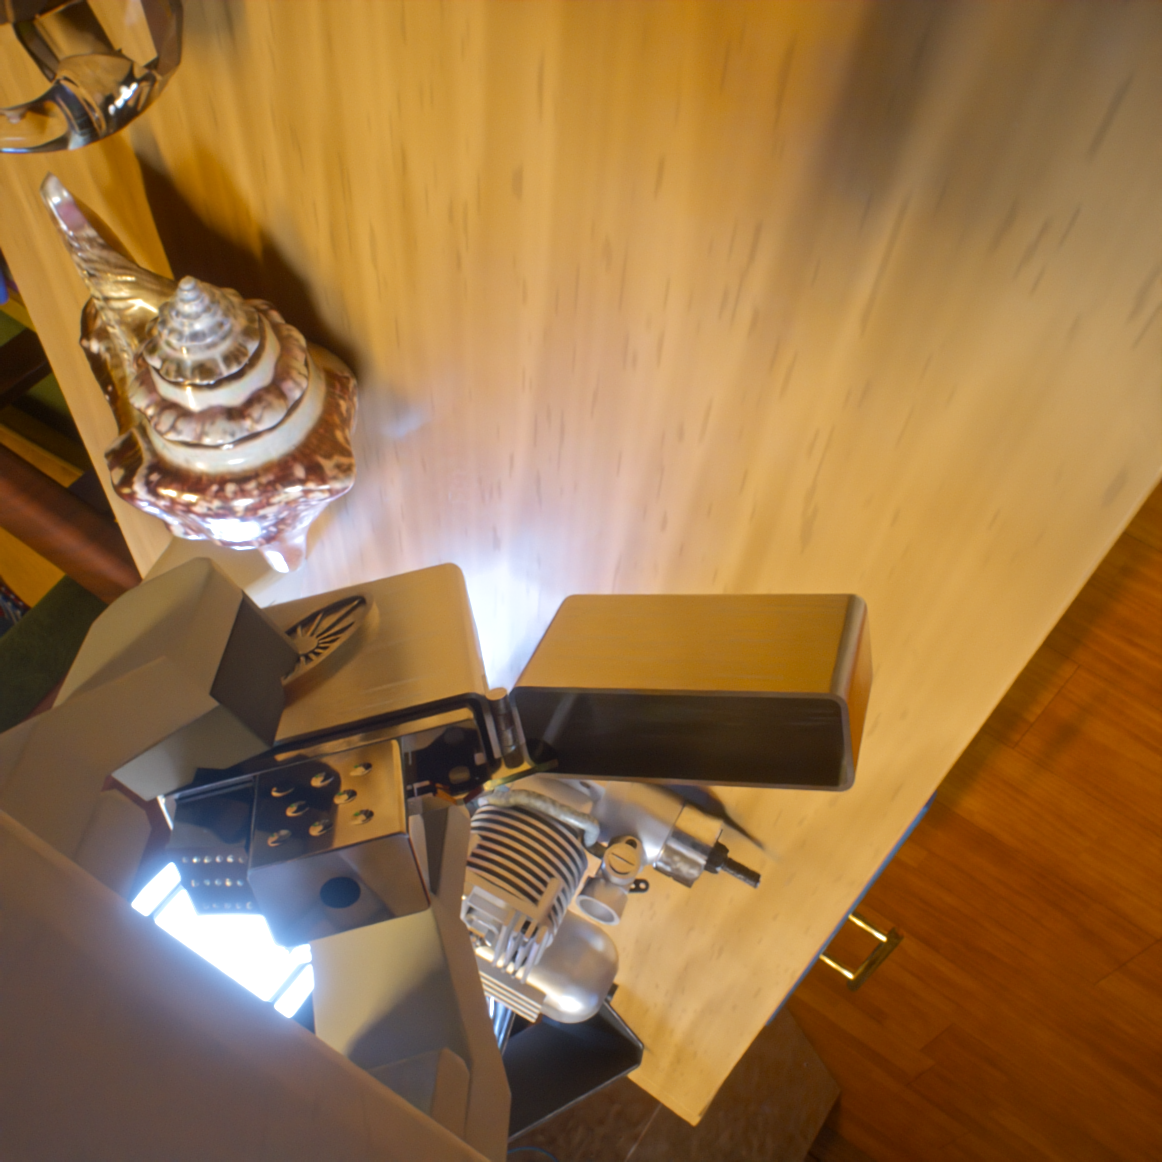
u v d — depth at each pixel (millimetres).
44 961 83
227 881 129
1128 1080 1780
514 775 136
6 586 3070
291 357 296
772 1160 2384
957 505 225
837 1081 2509
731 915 422
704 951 462
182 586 131
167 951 94
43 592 1241
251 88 263
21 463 805
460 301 271
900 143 181
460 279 266
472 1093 133
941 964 1876
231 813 131
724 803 366
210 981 97
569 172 224
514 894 333
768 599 146
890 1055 2247
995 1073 2033
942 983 1919
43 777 99
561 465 292
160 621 128
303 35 241
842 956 2071
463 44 218
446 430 312
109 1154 82
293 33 243
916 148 180
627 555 302
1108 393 189
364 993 144
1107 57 155
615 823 361
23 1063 79
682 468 265
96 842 101
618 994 567
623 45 198
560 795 354
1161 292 173
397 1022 141
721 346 232
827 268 205
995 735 1403
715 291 223
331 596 166
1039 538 218
